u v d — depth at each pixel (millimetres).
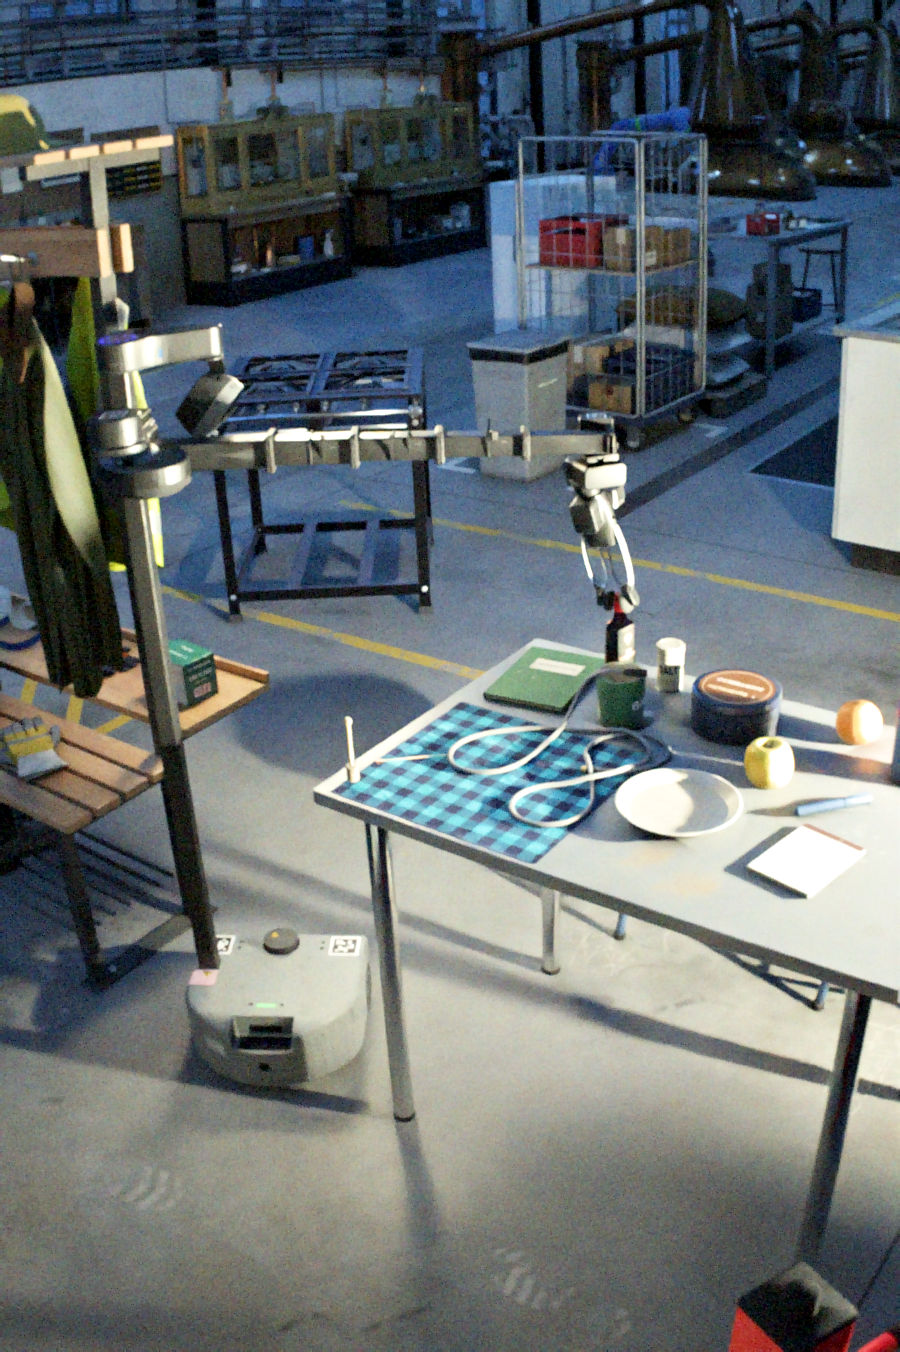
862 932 1631
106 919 2923
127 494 1901
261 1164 2231
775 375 7602
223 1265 2010
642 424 6038
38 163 2062
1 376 2459
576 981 2690
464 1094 2393
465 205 12975
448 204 13266
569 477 2087
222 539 4342
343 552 5054
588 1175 2190
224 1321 1898
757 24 20330
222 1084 2425
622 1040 2515
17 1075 2434
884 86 23428
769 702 2073
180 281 10714
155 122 10000
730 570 4758
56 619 2599
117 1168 2212
